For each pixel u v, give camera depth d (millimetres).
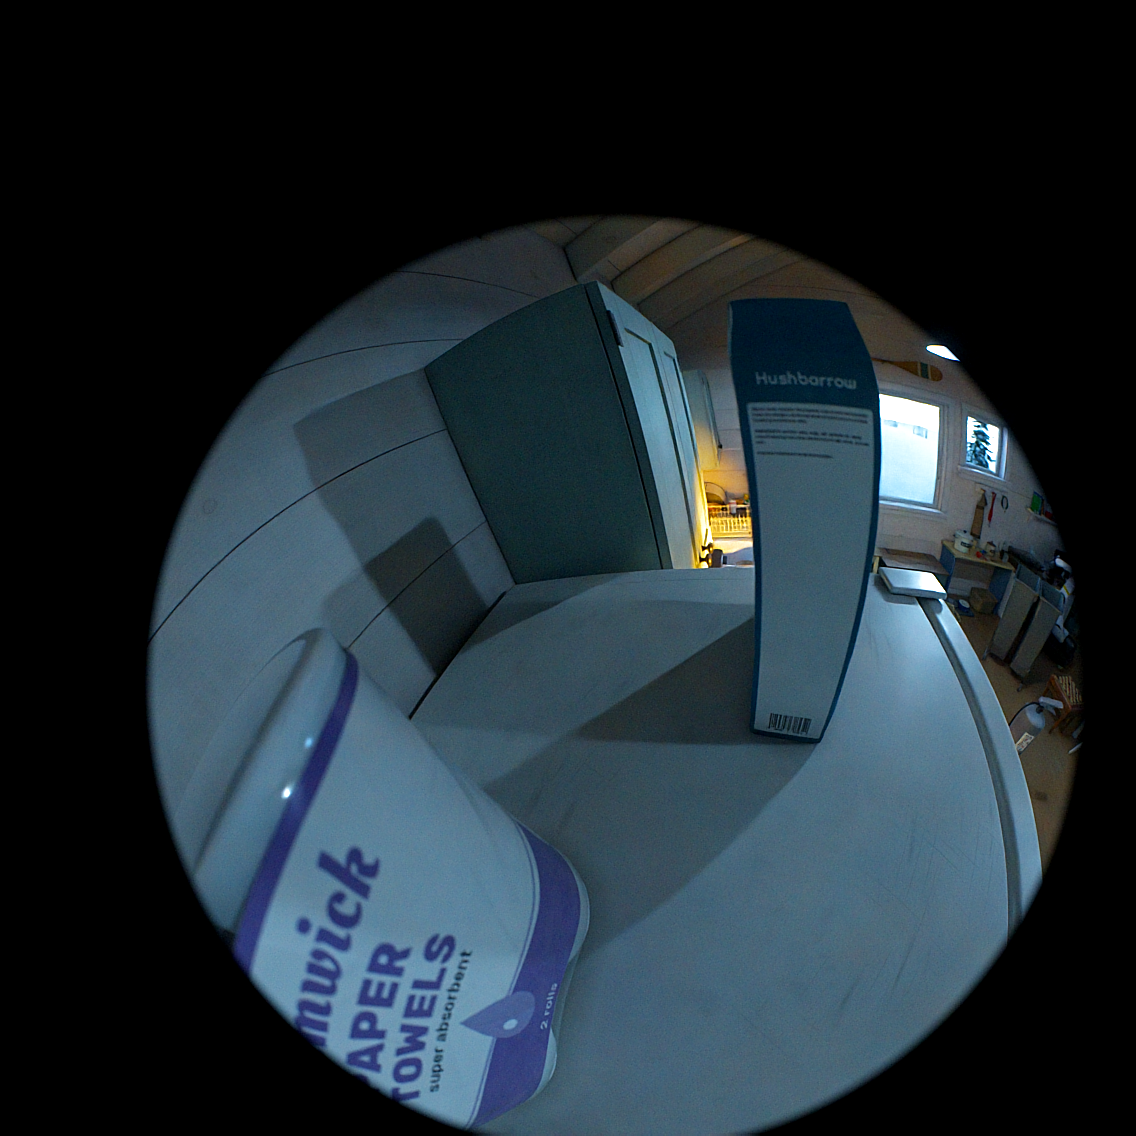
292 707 52
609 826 247
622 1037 131
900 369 1148
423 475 401
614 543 530
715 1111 75
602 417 371
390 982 55
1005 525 1488
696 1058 111
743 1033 116
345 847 56
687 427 789
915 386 1185
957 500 1698
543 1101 95
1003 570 1693
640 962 169
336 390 212
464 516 501
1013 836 114
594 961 175
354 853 58
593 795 269
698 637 369
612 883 214
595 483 456
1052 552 1182
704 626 379
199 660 146
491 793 294
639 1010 144
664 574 483
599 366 311
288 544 233
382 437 312
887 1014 86
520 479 475
